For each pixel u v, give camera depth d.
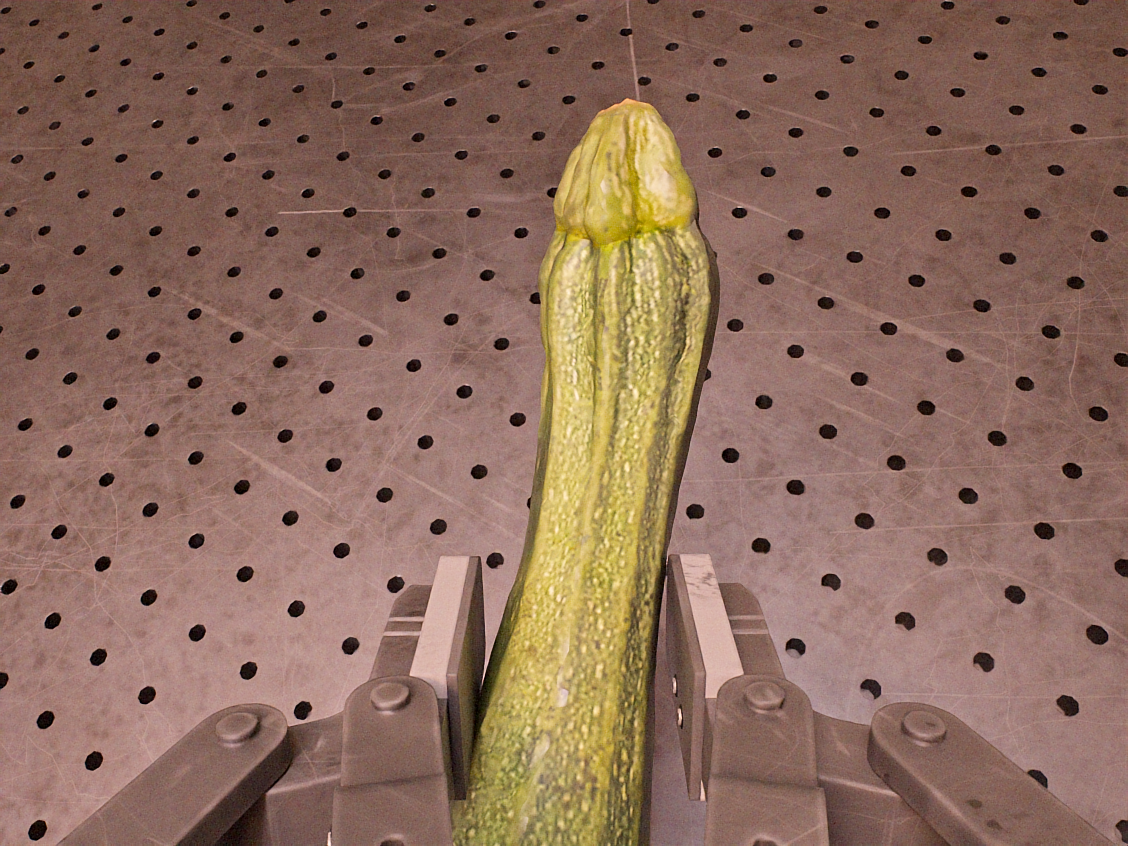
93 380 0.389
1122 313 0.342
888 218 0.376
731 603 0.153
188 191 0.436
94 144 0.460
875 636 0.297
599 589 0.152
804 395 0.342
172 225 0.426
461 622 0.142
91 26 0.507
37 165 0.458
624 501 0.157
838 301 0.360
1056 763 0.273
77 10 0.516
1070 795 0.269
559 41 0.453
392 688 0.123
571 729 0.145
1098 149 0.379
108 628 0.333
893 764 0.112
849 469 0.326
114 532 0.352
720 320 0.363
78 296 0.413
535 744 0.144
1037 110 0.393
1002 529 0.309
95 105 0.474
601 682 0.148
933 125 0.397
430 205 0.412
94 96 0.478
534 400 0.356
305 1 0.493
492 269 0.390
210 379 0.381
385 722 0.119
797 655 0.310
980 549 0.307
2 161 0.463
